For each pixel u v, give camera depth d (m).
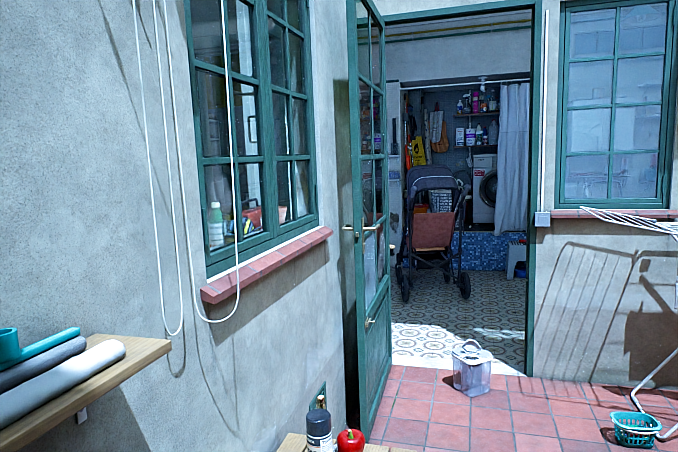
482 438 2.163
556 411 2.362
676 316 2.468
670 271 2.444
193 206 1.048
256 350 1.355
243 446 1.281
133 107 0.862
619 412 2.140
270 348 1.449
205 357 1.098
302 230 1.770
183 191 0.953
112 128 0.813
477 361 2.499
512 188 4.961
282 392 1.541
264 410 1.409
